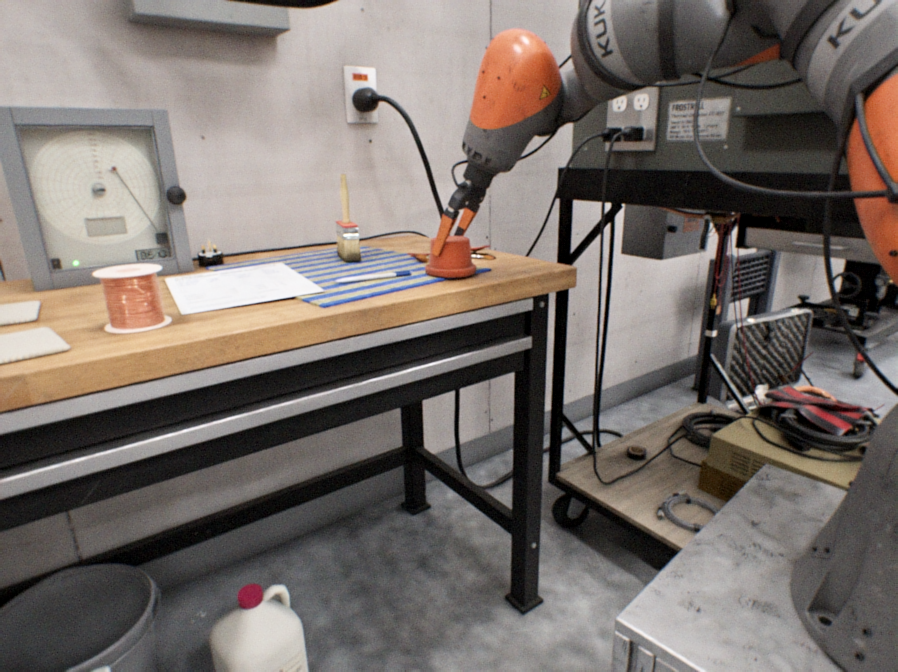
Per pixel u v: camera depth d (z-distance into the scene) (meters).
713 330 1.968
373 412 0.965
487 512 1.430
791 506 0.682
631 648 0.529
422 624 1.337
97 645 1.185
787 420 1.446
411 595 1.425
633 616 0.527
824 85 0.519
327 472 1.657
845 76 0.488
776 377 2.272
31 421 0.656
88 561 1.236
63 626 1.145
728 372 2.113
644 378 2.521
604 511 1.497
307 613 1.374
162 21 1.121
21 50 1.039
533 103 0.872
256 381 0.829
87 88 1.109
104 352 0.684
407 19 1.463
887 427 0.474
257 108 1.302
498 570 1.504
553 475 1.634
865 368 2.808
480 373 1.092
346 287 0.970
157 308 0.787
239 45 1.248
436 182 1.635
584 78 0.782
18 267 1.114
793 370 2.321
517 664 1.230
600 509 1.508
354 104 1.418
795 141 0.972
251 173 1.329
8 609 1.064
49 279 0.997
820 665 0.474
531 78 0.848
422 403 1.657
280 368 0.823
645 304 2.395
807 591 0.520
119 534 1.352
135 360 0.693
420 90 1.534
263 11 1.183
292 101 1.344
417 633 1.313
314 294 0.925
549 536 1.633
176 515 1.422
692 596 0.549
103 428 0.723
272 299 0.896
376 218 1.550
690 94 1.102
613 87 0.775
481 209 1.756
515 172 1.800
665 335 2.544
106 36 1.107
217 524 1.381
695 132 0.608
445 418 1.880
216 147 1.271
